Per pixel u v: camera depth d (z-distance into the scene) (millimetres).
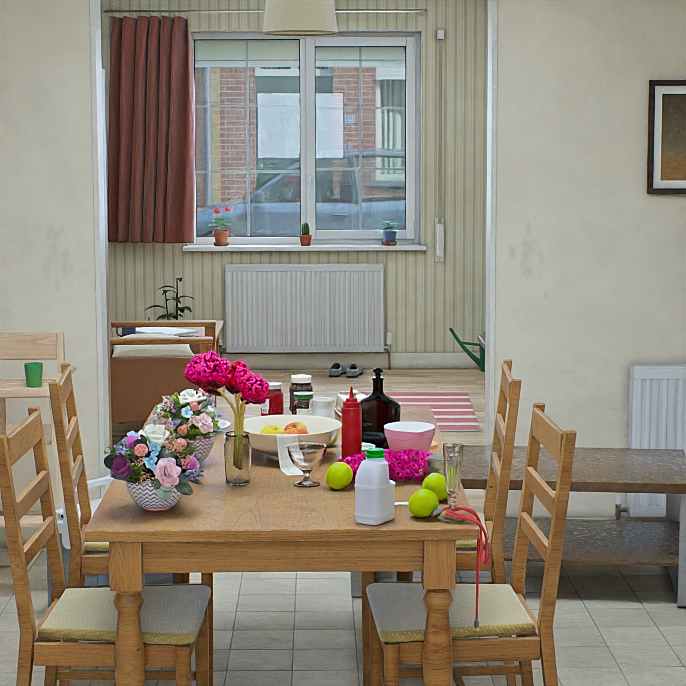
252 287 10896
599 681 4840
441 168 10860
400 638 3861
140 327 9684
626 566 6104
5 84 6154
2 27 6125
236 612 5544
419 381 10523
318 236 11057
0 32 6128
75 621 3941
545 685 3907
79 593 4178
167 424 3824
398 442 4346
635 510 6319
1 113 6168
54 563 4228
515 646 3893
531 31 6163
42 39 6134
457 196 10935
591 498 6412
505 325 6313
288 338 10944
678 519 6120
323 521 3711
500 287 6293
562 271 6289
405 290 11014
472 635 3895
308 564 3715
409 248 10916
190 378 4019
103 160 6572
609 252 6282
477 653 3889
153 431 3779
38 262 6247
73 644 3860
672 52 6184
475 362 10928
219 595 5744
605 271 6292
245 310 10913
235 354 11039
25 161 6194
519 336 6320
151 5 10729
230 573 6026
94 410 6328
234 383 4092
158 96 10657
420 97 10966
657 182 6240
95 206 6217
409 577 5195
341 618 5472
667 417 6278
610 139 6224
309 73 10909
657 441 6286
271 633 5312
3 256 6241
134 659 3731
